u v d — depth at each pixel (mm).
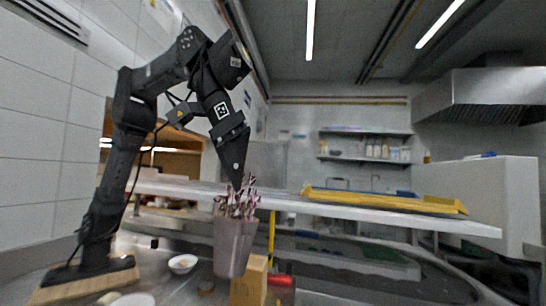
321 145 3265
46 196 542
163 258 639
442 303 622
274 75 3486
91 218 480
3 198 464
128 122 458
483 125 2906
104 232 501
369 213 633
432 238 2923
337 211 653
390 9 1964
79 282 462
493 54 2399
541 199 2515
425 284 734
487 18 1970
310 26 2147
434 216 679
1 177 460
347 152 3279
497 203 611
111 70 707
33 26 503
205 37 349
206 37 348
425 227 596
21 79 486
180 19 1074
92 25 639
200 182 1219
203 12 1302
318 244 961
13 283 456
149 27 868
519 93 2107
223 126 335
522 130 2802
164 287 489
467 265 2697
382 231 2493
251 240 327
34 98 510
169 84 453
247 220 313
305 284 632
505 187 589
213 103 355
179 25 1067
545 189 2693
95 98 658
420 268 799
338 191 899
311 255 851
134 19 792
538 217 565
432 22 2020
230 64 335
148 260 617
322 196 750
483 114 2818
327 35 2397
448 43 2207
